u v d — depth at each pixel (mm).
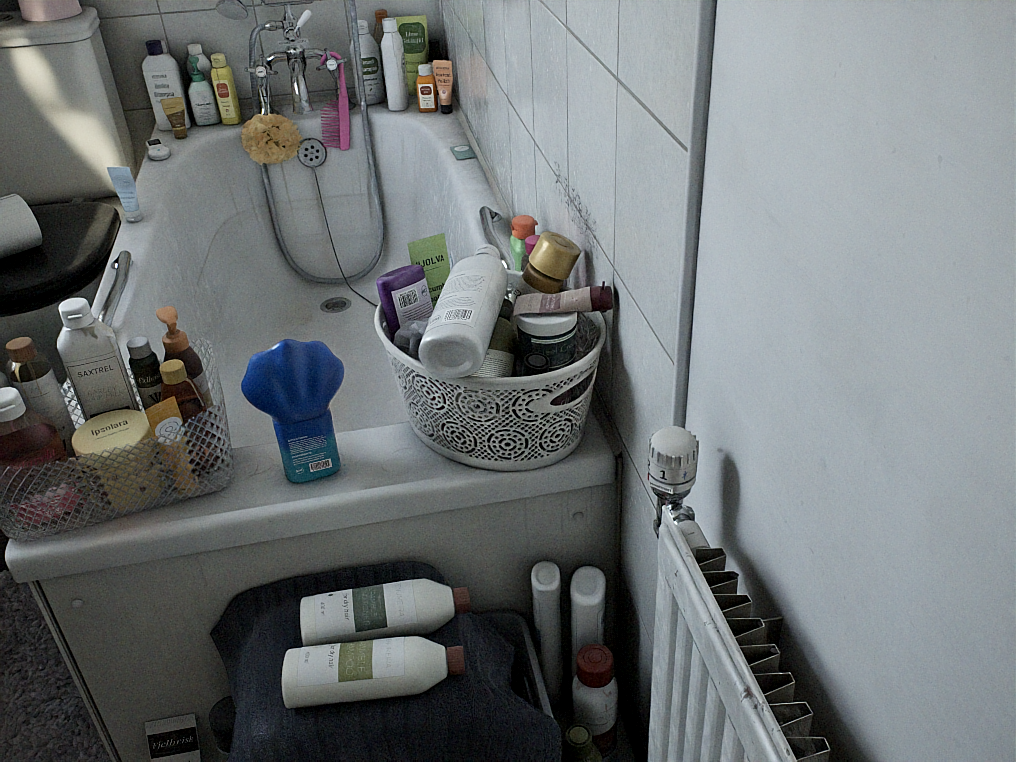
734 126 676
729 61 669
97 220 1961
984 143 416
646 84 830
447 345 980
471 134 2029
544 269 1114
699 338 815
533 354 1034
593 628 1163
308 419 1063
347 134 2192
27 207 1798
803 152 580
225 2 2040
